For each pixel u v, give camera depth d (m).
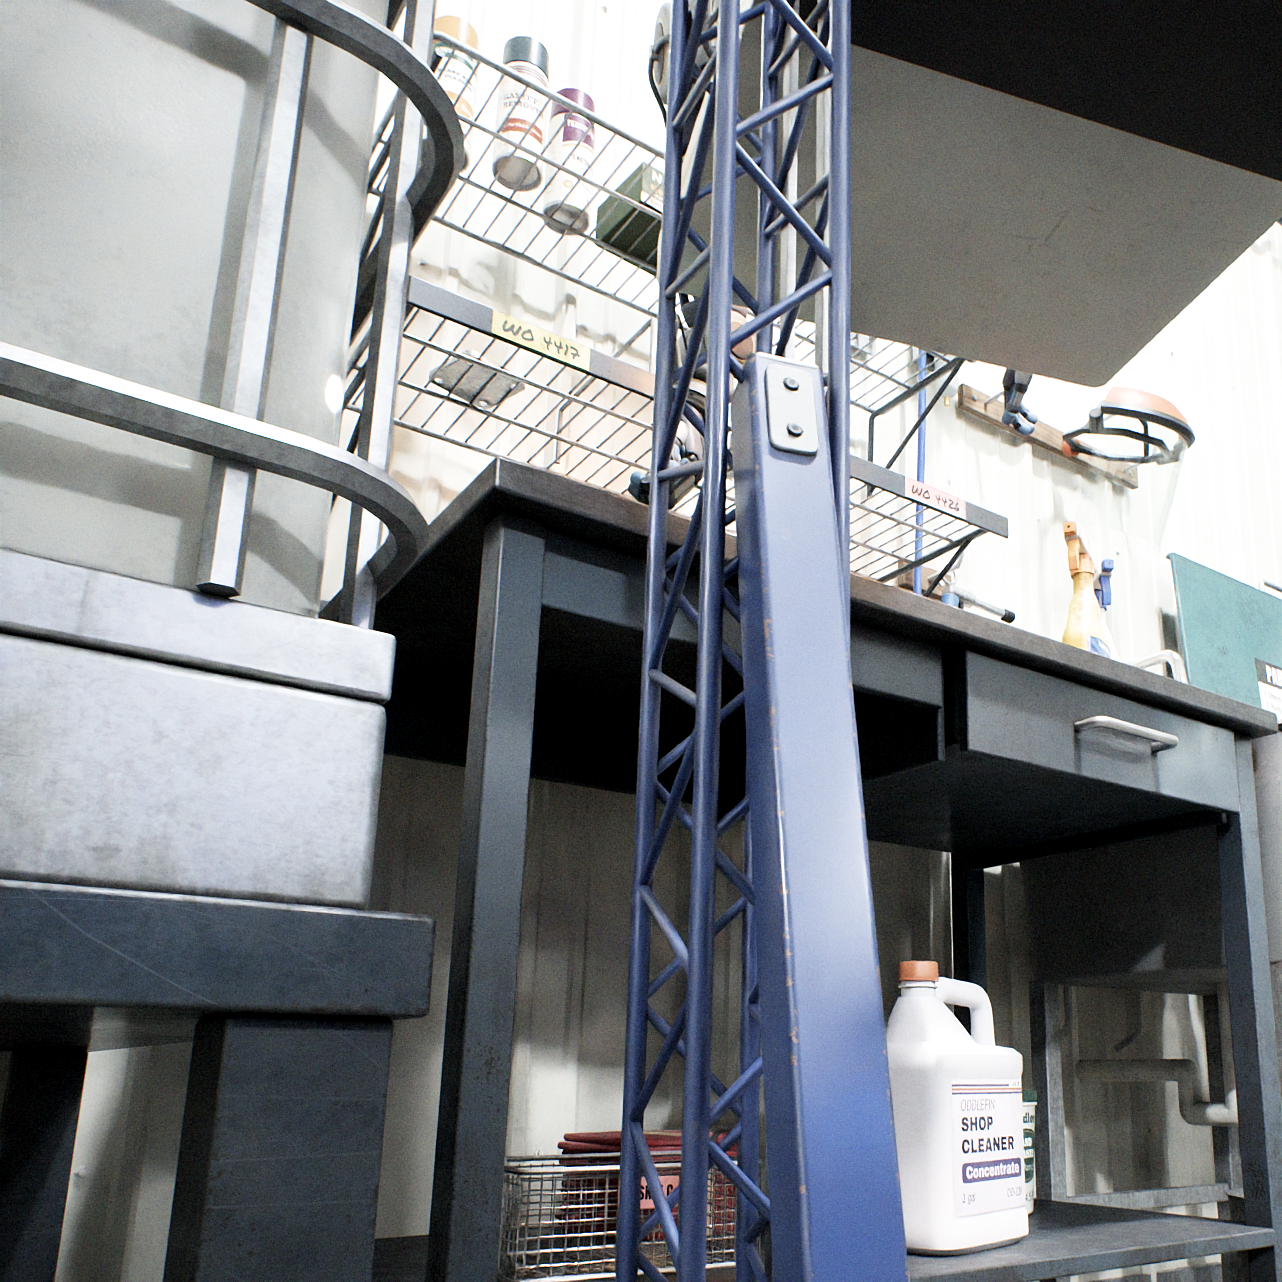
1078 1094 2.183
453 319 1.299
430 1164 1.450
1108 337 1.088
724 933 1.774
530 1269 1.086
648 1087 0.479
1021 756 1.284
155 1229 1.262
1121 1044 2.218
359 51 0.521
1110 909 1.825
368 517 0.572
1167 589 2.674
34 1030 0.604
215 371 0.484
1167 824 1.619
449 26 1.558
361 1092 0.444
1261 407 3.095
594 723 1.549
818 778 0.395
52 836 0.407
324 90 0.546
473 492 0.963
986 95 0.820
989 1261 1.165
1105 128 0.848
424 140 1.521
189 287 0.483
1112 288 1.021
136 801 0.425
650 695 0.550
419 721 1.420
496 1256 0.849
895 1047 1.263
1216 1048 2.203
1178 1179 2.321
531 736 0.940
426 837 1.521
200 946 0.411
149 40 0.491
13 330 0.441
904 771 1.293
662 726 1.561
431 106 0.551
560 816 1.643
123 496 0.454
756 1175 0.521
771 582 0.425
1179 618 2.534
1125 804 1.535
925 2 0.687
